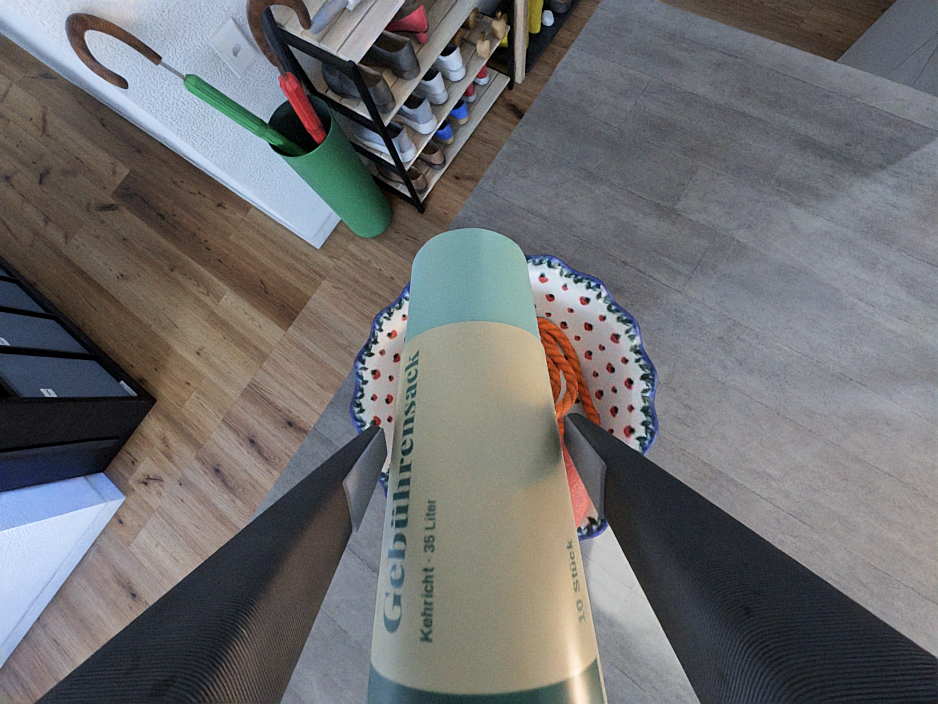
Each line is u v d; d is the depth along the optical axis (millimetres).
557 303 304
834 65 356
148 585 1252
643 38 392
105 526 1314
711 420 317
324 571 60
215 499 1271
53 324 1434
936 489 285
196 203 1513
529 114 396
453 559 68
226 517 1254
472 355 95
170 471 1315
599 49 397
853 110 346
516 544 70
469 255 120
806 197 338
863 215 328
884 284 316
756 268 333
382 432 98
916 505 285
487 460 79
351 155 1013
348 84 897
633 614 300
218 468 1290
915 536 282
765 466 305
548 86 398
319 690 324
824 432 303
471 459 79
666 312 338
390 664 65
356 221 1233
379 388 293
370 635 326
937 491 284
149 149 1604
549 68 1381
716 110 366
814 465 300
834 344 313
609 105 384
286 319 1356
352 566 339
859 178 334
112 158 1626
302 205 1213
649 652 293
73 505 1192
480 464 78
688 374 326
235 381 1341
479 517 72
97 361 1400
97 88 1056
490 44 1142
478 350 96
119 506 1318
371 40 751
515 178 385
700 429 317
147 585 1252
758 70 367
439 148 1224
